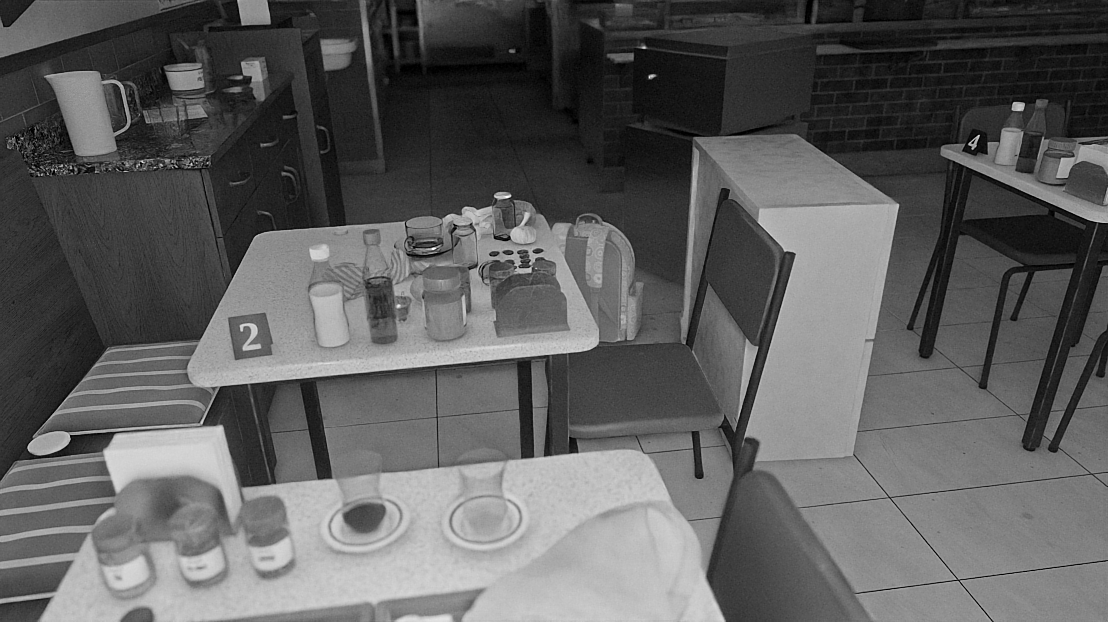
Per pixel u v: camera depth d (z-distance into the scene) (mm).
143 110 2450
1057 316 3040
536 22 8654
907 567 1862
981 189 4527
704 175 2526
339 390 2647
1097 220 1900
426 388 2647
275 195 2739
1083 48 4619
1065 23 4536
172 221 1995
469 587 837
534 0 8540
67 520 1359
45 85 2081
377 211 4382
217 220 2012
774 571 822
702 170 2551
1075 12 4524
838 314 2048
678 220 3283
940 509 2046
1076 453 2250
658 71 3180
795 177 2143
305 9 4617
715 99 2989
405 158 5432
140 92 2673
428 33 8530
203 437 886
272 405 2569
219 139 2086
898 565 1869
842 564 1875
